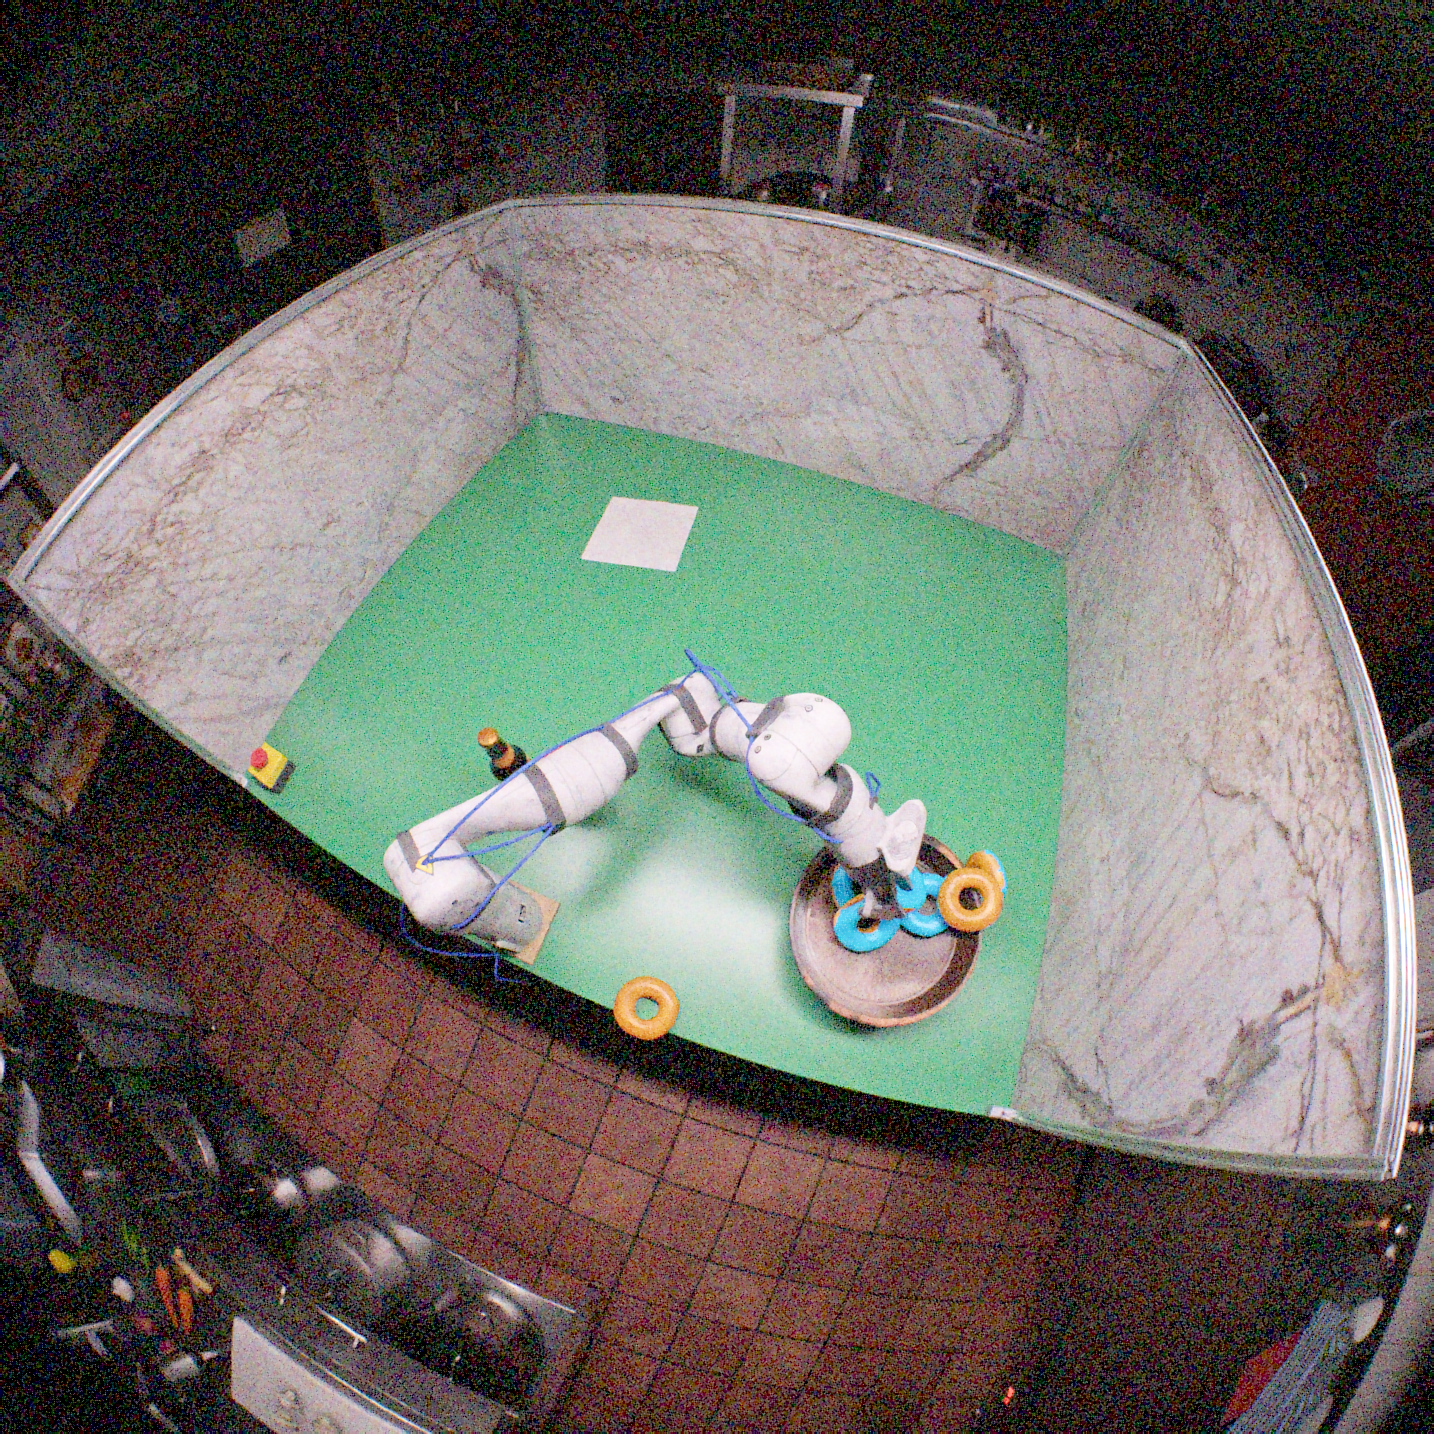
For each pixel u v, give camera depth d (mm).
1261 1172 230
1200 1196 677
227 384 548
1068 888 835
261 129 918
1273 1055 305
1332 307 1409
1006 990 796
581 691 1013
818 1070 719
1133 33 951
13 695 815
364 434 905
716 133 2051
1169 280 1941
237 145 871
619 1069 1291
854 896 782
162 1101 693
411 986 1315
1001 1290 954
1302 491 1068
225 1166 701
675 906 833
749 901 848
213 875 1332
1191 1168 757
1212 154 1284
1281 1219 431
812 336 1099
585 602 1120
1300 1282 318
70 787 1068
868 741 1015
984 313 930
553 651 1052
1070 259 2101
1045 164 1735
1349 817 328
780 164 2150
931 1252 1043
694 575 1182
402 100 1406
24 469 603
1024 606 1234
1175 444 833
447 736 937
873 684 1080
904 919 775
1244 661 554
